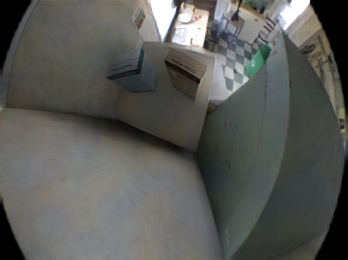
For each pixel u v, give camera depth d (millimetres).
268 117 96
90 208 99
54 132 185
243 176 133
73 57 340
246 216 89
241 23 1146
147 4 703
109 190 159
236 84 1919
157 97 644
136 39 872
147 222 133
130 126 1035
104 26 447
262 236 62
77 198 96
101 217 99
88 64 481
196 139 598
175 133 625
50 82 242
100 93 709
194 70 330
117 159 290
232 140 218
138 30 821
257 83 131
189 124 605
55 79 270
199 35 1367
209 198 250
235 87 1930
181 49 605
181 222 155
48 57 172
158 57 635
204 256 91
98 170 192
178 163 498
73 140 230
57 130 207
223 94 1240
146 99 662
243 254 68
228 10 1272
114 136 491
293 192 50
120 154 333
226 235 109
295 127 52
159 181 278
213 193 237
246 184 117
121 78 449
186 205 210
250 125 147
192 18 1375
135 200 171
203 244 112
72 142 217
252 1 757
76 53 349
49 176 79
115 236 86
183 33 1436
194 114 596
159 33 1230
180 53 339
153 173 310
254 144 124
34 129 109
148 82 514
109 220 103
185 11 1317
